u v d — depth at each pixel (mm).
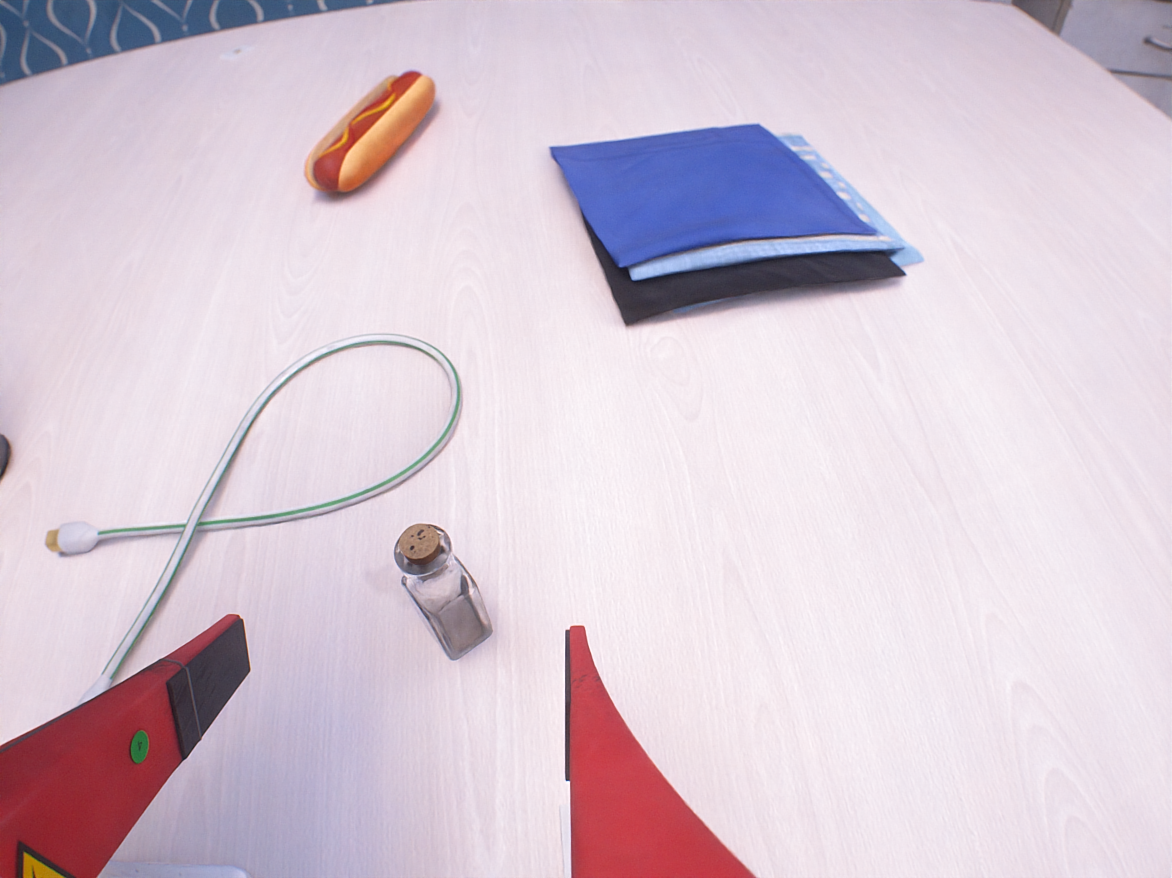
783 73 543
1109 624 237
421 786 208
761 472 286
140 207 433
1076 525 266
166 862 187
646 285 348
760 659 235
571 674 140
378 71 557
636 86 522
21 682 222
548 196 419
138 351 338
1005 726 215
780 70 547
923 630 240
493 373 323
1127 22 862
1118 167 465
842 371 323
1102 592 245
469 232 396
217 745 213
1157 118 534
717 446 295
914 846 193
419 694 228
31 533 266
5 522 269
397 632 242
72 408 313
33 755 91
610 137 467
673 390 316
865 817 199
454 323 346
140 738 113
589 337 338
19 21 595
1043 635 236
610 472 287
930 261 378
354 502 276
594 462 290
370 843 196
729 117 487
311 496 280
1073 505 272
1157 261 387
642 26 612
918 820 198
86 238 412
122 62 636
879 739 215
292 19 671
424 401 313
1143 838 185
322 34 630
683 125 478
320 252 388
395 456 293
